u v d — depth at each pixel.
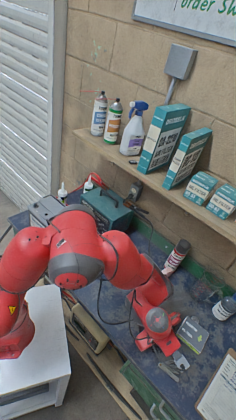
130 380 1.032
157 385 0.827
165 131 0.871
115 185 1.433
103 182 1.503
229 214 0.846
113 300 1.040
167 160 1.063
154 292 0.742
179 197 0.891
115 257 0.507
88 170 1.564
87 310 0.990
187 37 0.845
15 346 0.815
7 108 1.900
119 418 1.384
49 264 0.457
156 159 0.962
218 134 0.901
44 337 0.905
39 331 0.917
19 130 1.915
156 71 0.975
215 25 0.763
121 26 1.004
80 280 0.446
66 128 1.551
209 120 0.904
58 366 0.842
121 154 1.069
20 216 1.310
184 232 1.203
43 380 0.802
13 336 0.781
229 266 1.099
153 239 1.354
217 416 0.791
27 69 1.519
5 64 1.687
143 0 0.888
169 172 0.874
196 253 1.202
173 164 0.849
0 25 1.539
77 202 1.511
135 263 0.548
